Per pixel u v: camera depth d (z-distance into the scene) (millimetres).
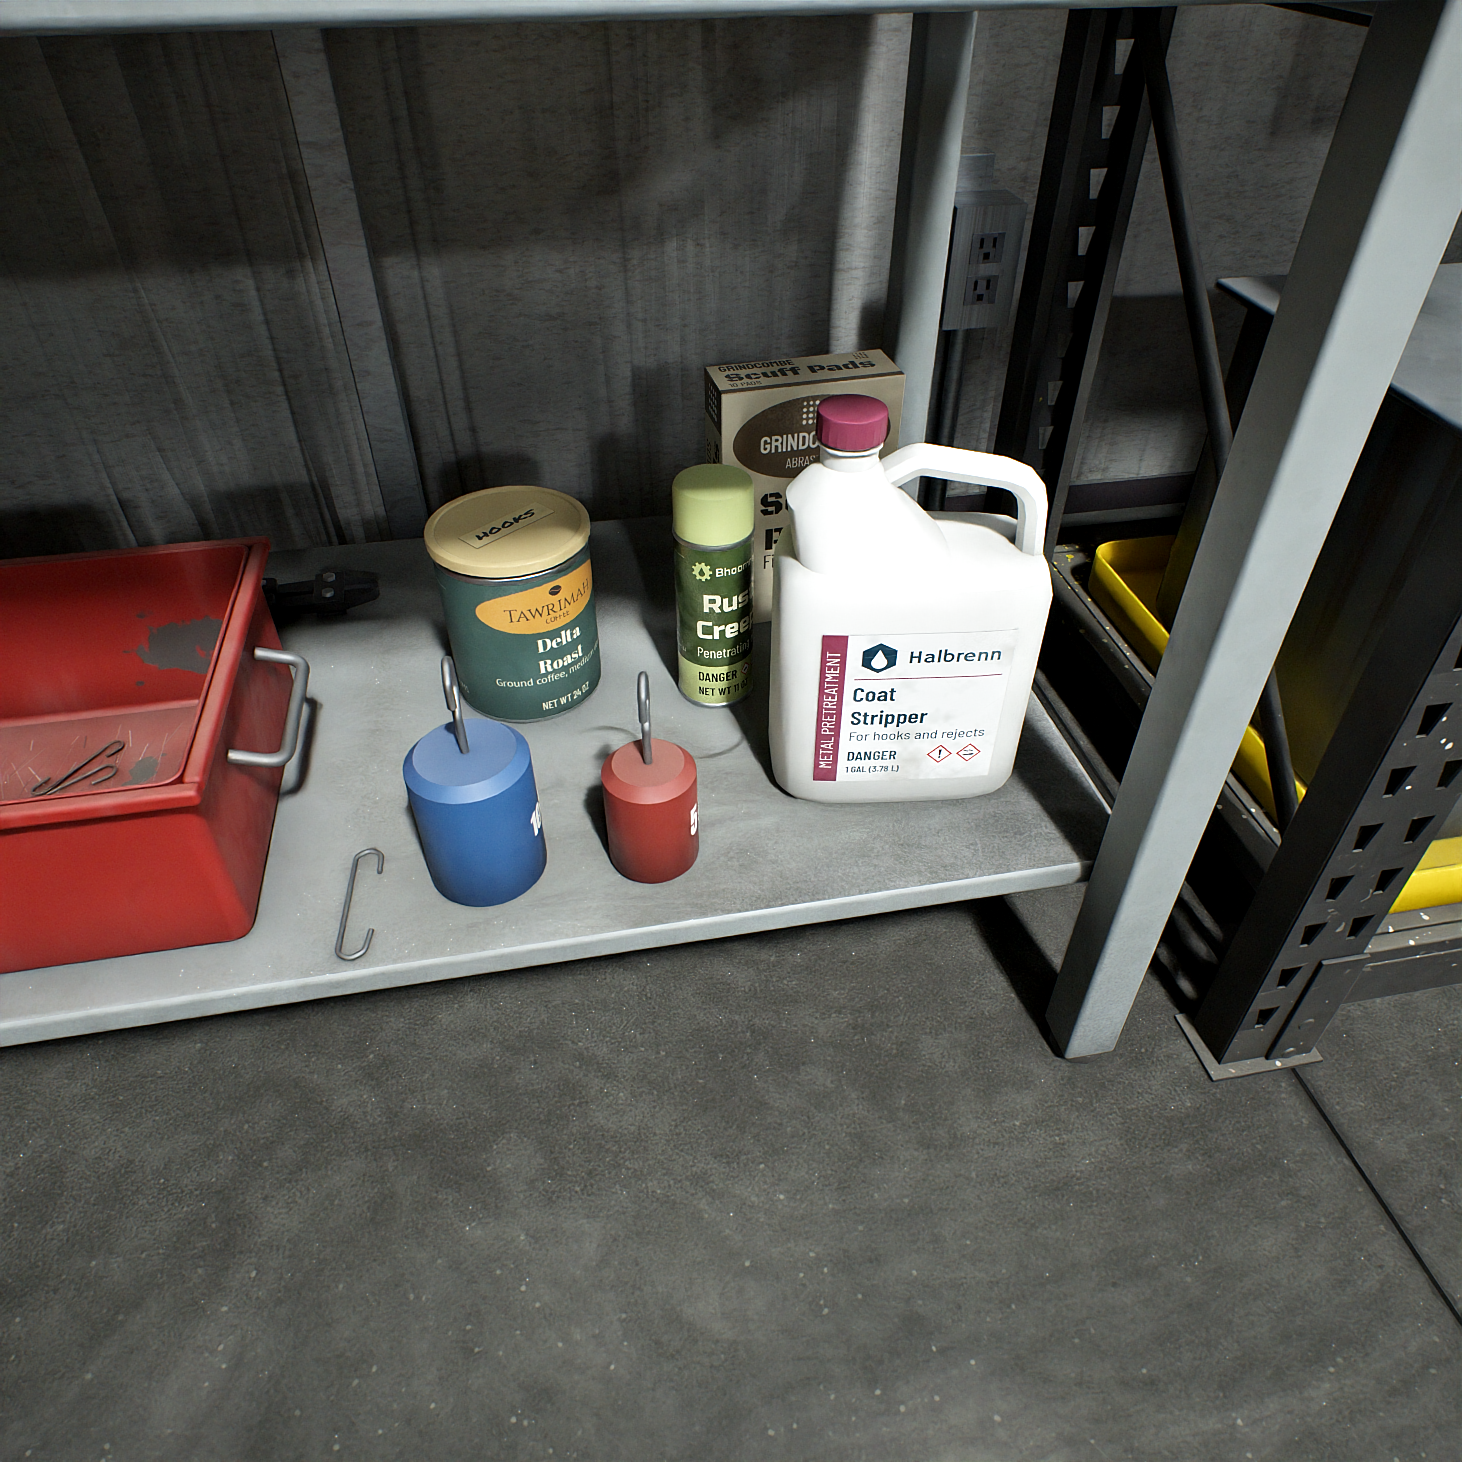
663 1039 894
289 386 1250
